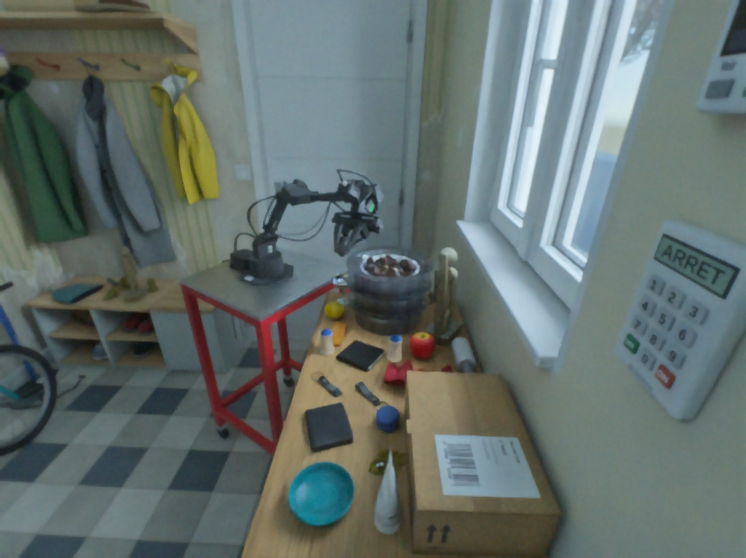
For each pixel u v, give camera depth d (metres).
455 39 1.586
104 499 1.467
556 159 0.781
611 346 0.453
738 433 0.288
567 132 0.745
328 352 1.029
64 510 1.421
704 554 0.313
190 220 2.126
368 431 0.795
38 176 1.886
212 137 1.915
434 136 1.882
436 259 1.962
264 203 2.056
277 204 1.223
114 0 1.409
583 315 0.519
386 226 2.109
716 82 0.288
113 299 2.032
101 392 2.010
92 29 1.698
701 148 0.330
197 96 1.828
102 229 2.167
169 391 2.031
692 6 0.343
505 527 0.538
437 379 0.779
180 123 1.773
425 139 1.890
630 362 0.385
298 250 2.192
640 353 0.366
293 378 2.151
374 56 1.729
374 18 1.661
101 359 2.170
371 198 0.997
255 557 0.567
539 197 0.849
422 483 0.562
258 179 1.996
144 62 1.749
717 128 0.314
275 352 2.376
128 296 1.994
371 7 1.643
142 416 1.864
